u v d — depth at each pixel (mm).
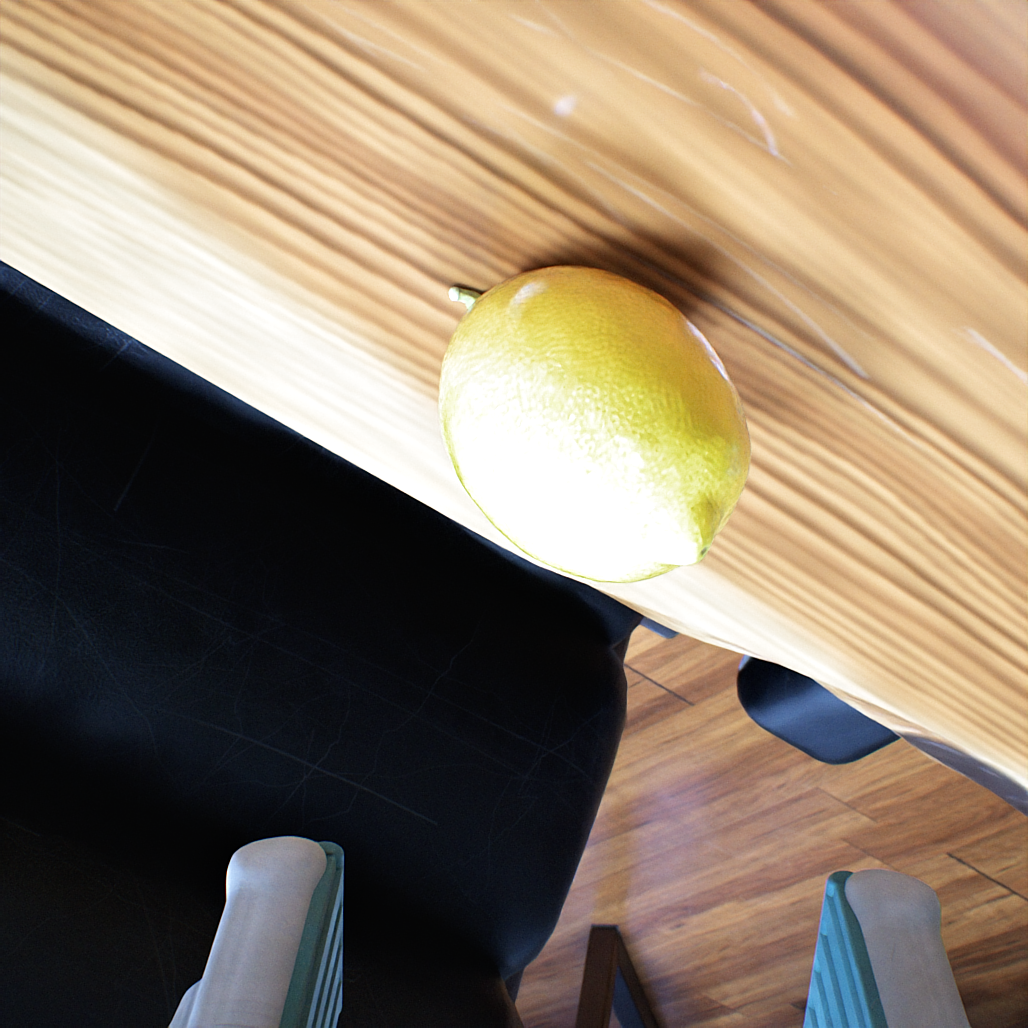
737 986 2520
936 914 226
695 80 388
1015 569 495
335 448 501
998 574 497
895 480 475
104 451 611
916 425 458
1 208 450
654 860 2276
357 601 642
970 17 364
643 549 400
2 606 581
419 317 457
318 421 494
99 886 566
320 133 416
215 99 412
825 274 424
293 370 480
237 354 478
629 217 421
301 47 397
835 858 2205
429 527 679
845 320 435
